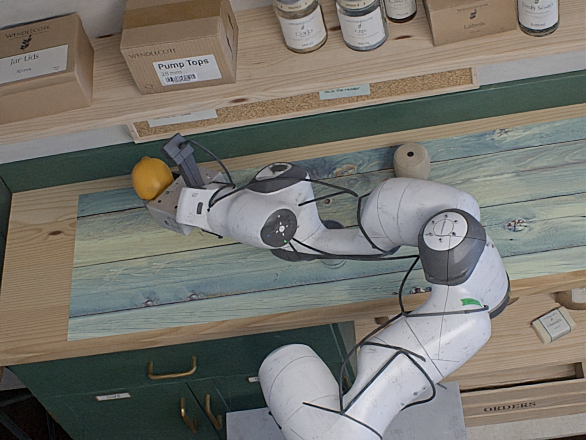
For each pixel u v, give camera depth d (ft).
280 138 7.919
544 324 8.203
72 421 8.407
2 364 7.555
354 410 5.225
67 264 7.834
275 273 7.443
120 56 6.927
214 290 7.462
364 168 7.793
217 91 6.592
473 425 9.331
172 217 6.428
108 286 7.651
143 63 6.457
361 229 5.992
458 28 6.354
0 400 10.873
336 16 6.753
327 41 6.648
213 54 6.392
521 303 8.443
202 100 6.575
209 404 8.076
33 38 6.696
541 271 7.052
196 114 7.693
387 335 5.351
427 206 5.704
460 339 5.257
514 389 8.803
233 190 6.301
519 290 7.033
